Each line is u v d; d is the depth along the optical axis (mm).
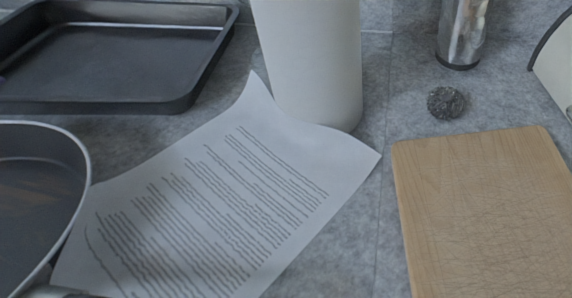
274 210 394
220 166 428
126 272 338
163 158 429
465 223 384
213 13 607
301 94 410
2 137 401
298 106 423
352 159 447
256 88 489
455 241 369
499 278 346
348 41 398
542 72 580
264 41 382
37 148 408
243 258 355
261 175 424
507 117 530
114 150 433
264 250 362
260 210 392
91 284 329
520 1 633
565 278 351
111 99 435
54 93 487
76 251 337
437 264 350
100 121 462
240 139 459
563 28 554
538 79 601
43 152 409
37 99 426
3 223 359
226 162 433
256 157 441
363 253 369
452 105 501
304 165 439
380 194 422
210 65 526
